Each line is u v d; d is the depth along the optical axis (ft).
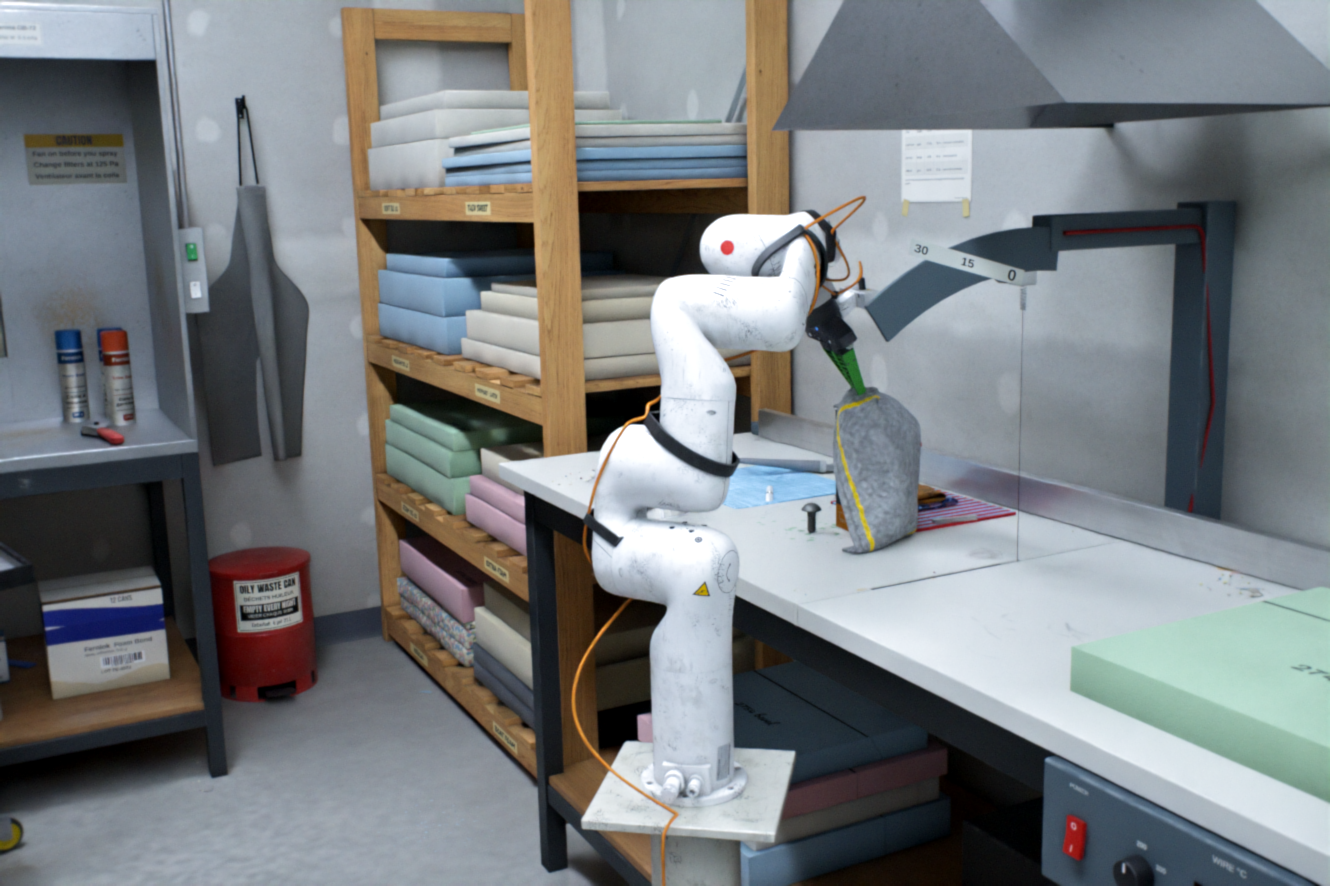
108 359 11.133
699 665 4.915
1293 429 6.464
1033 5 5.180
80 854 9.705
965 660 4.988
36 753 10.260
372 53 13.173
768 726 8.024
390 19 13.205
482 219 10.196
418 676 13.120
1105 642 4.662
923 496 7.203
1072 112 6.888
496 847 9.640
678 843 5.034
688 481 4.849
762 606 5.978
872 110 5.732
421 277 12.092
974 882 7.047
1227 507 6.859
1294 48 5.642
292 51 13.065
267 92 13.014
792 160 10.072
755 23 9.693
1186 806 3.909
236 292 13.100
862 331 9.513
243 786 10.760
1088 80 4.895
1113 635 5.216
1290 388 6.454
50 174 11.428
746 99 10.558
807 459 8.736
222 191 12.957
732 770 5.103
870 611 5.591
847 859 7.797
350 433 13.898
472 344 11.205
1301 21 6.193
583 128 9.464
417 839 9.793
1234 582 5.851
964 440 8.648
